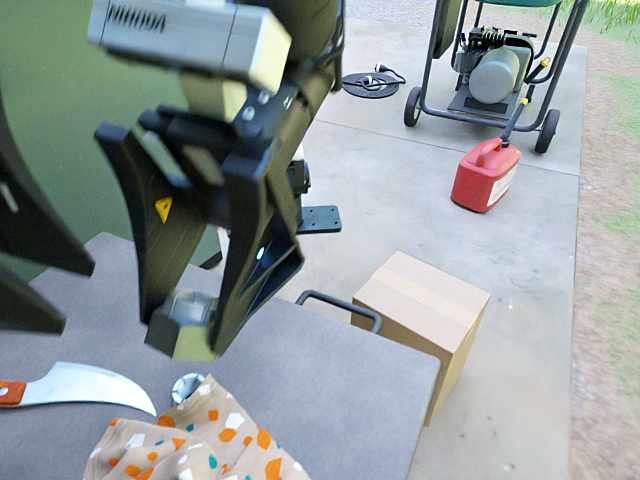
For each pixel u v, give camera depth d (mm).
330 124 2294
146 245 250
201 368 538
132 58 205
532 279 1419
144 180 237
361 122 2316
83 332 579
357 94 2581
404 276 995
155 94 1012
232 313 249
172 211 264
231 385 521
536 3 1778
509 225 1639
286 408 499
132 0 192
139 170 232
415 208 1716
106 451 447
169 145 256
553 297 1359
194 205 284
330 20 237
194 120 219
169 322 248
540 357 1188
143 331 581
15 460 456
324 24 234
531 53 2321
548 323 1279
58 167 892
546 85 2749
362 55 3186
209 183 245
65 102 856
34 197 237
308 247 1525
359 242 1550
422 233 1595
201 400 471
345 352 559
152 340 253
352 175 1902
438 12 1872
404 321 894
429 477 947
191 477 396
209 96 217
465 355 1052
